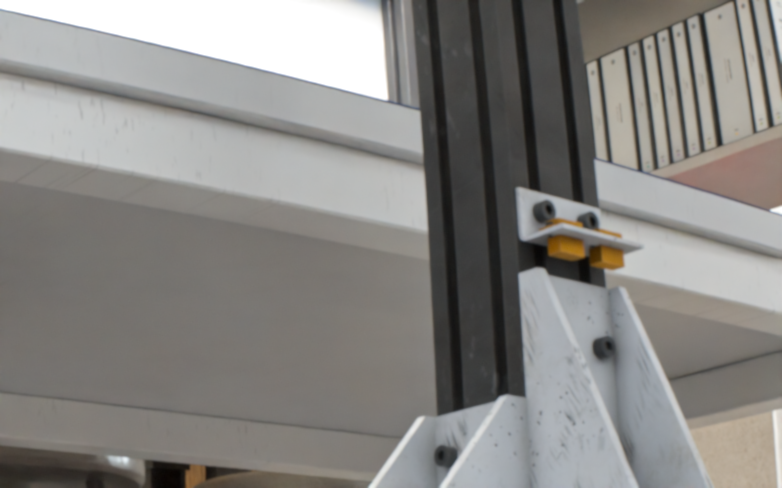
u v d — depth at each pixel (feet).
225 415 5.427
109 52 2.737
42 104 2.696
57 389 5.047
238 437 5.467
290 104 2.905
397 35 6.255
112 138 2.750
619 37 11.653
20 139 2.664
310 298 4.026
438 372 2.568
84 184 2.809
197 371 4.805
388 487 2.467
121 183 2.803
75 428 5.179
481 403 2.476
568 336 2.331
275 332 4.355
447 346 2.555
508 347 2.436
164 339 4.435
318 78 6.135
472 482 2.310
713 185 10.411
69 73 2.693
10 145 2.653
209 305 4.096
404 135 3.025
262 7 6.066
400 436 5.781
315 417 5.455
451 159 2.583
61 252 3.666
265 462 5.505
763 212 3.545
